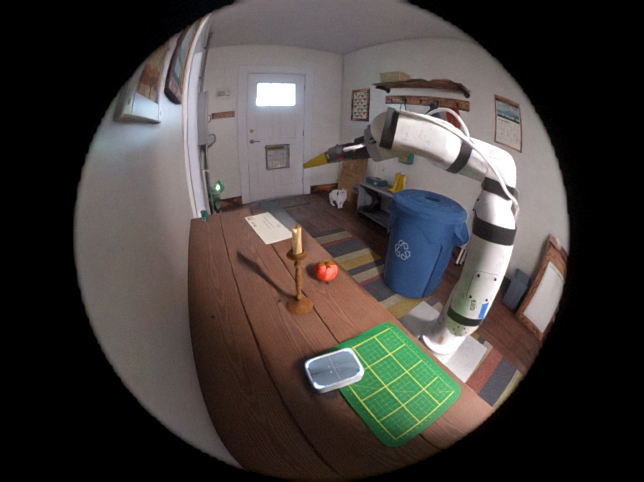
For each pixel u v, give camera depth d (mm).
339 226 2684
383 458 157
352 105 3036
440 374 293
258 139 2950
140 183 244
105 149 106
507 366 819
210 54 1920
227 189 3061
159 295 258
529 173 1126
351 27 1659
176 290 370
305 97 2950
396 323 419
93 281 81
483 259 264
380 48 2133
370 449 182
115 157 140
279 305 462
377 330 401
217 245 667
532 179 1109
